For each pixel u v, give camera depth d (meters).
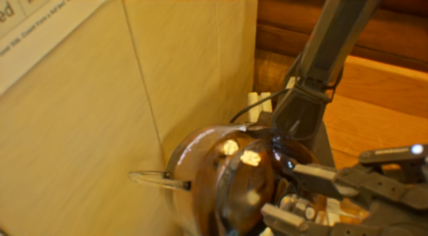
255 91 0.870
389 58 0.653
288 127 0.460
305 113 0.430
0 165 0.231
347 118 0.673
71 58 0.262
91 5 0.263
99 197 0.355
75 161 0.302
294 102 0.423
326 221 0.511
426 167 0.219
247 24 0.657
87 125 0.303
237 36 0.622
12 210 0.252
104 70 0.302
